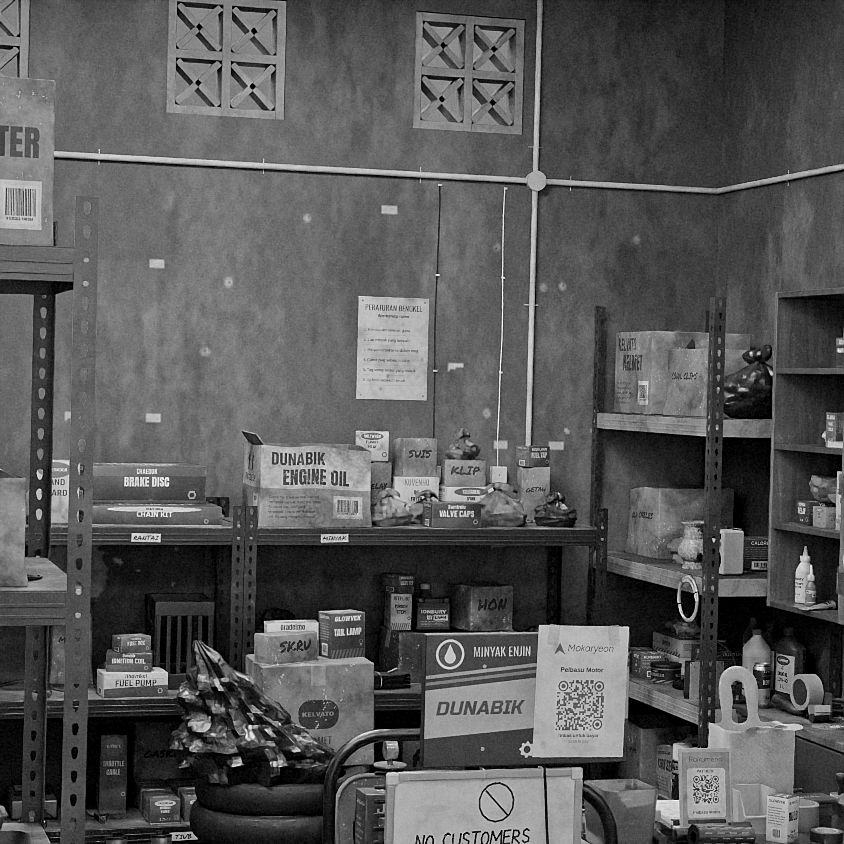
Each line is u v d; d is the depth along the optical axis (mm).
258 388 6966
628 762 7153
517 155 7209
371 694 5870
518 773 3530
